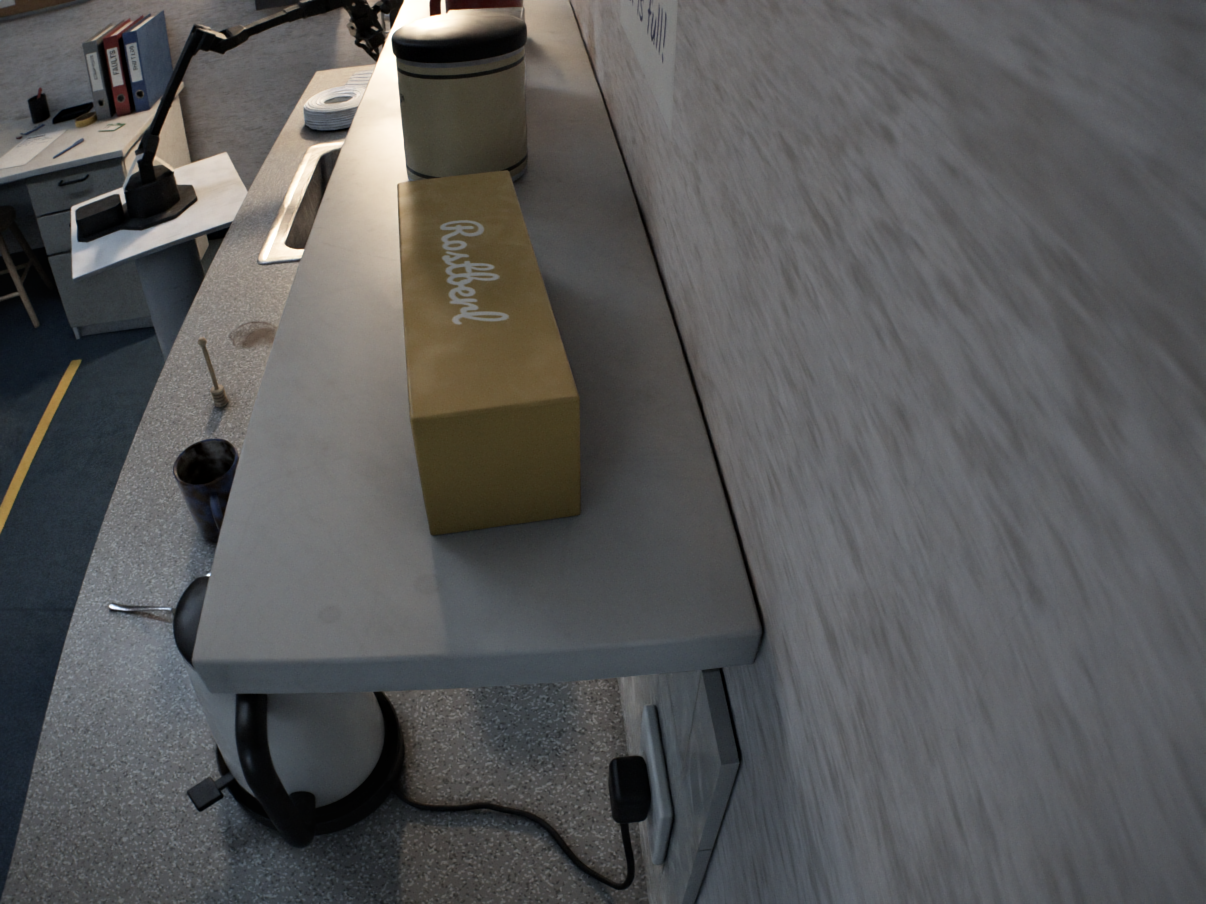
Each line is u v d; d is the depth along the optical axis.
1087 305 0.115
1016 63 0.123
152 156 1.664
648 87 0.493
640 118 0.533
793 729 0.286
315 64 2.983
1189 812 0.089
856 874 0.221
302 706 0.630
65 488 2.312
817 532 0.255
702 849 0.427
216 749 0.745
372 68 2.253
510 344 0.339
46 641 1.900
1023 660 0.139
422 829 0.722
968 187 0.148
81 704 0.789
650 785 0.540
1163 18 0.085
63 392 2.656
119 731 0.771
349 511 0.356
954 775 0.165
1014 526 0.142
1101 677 0.114
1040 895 0.125
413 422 0.307
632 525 0.352
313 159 1.767
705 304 0.390
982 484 0.154
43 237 2.575
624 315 0.462
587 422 0.398
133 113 2.679
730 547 0.343
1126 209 0.102
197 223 1.708
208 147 3.136
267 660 0.301
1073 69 0.107
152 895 0.643
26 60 2.707
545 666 0.314
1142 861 0.098
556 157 0.615
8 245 3.236
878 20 0.174
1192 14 0.080
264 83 2.999
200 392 1.176
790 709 0.289
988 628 0.152
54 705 0.784
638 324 0.456
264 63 2.943
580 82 0.743
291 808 0.595
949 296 0.161
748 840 0.355
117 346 2.849
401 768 0.768
